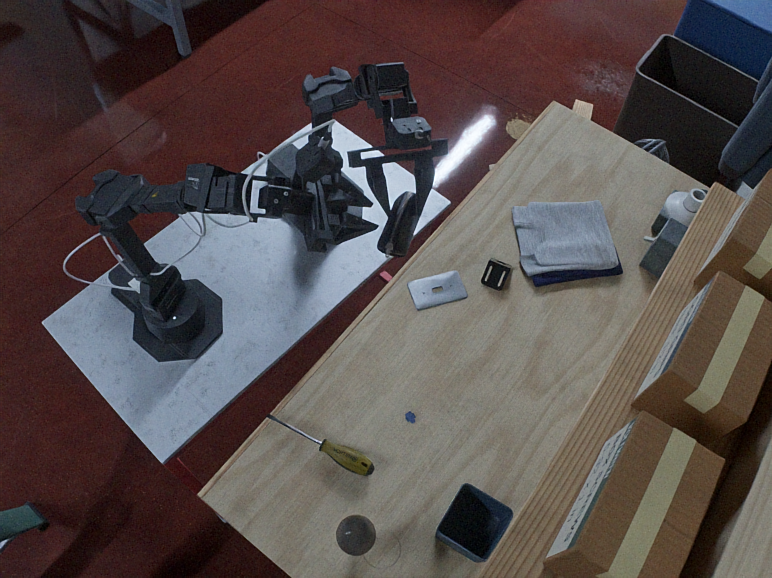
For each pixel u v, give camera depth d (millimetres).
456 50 3074
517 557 573
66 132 2667
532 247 1346
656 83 2193
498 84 2955
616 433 602
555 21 3262
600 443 635
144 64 2921
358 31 3115
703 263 764
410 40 3097
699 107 2145
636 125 2399
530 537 583
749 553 465
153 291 1212
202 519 1861
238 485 1057
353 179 1612
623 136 2481
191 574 1774
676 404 602
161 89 2831
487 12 3264
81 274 2290
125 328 1358
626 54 3152
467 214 1389
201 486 1465
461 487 1007
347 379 1171
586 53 3131
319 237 834
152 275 1202
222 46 3009
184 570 1778
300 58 2982
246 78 2891
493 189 1432
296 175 827
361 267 1473
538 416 1151
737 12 2289
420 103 2854
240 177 822
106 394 1275
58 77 2857
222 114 2758
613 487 513
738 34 2348
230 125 2724
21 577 1724
